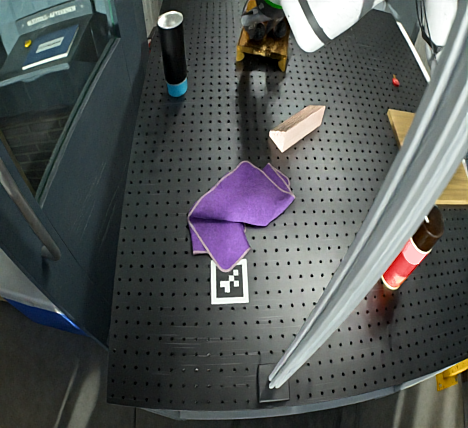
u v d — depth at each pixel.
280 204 0.724
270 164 0.781
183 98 0.885
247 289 0.660
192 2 1.123
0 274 1.148
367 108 0.893
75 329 1.388
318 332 0.271
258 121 0.851
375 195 0.762
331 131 0.845
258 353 0.617
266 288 0.661
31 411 1.272
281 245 0.702
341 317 0.242
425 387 1.362
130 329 0.618
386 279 0.652
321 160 0.801
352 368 0.588
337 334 0.619
